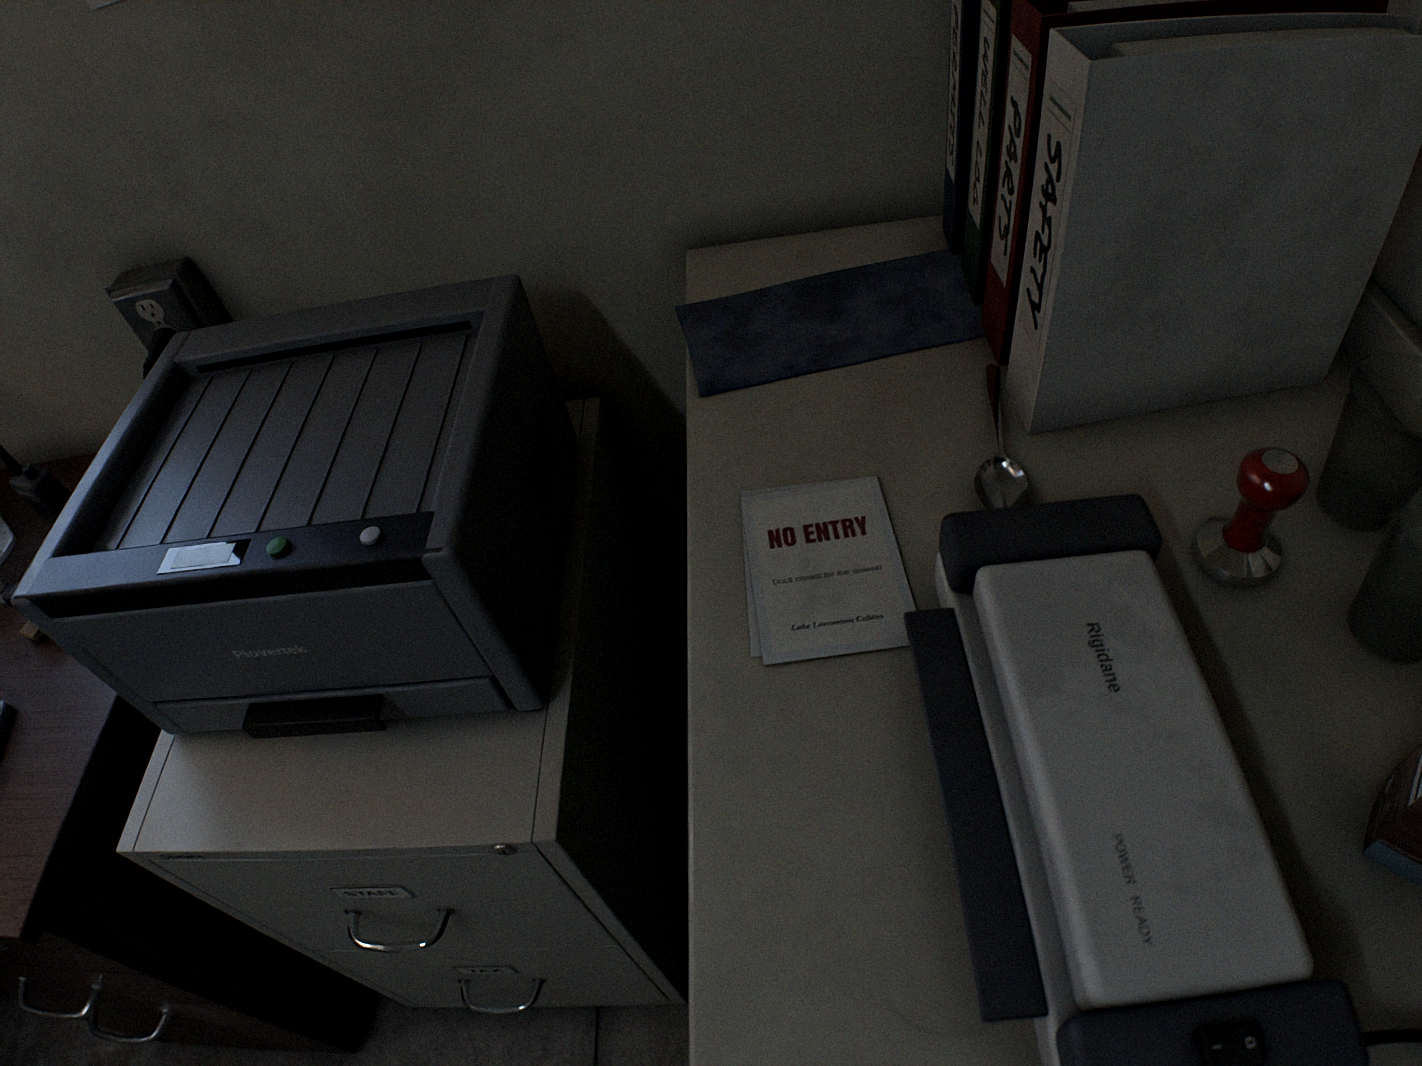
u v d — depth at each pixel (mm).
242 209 909
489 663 730
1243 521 528
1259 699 493
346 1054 1260
